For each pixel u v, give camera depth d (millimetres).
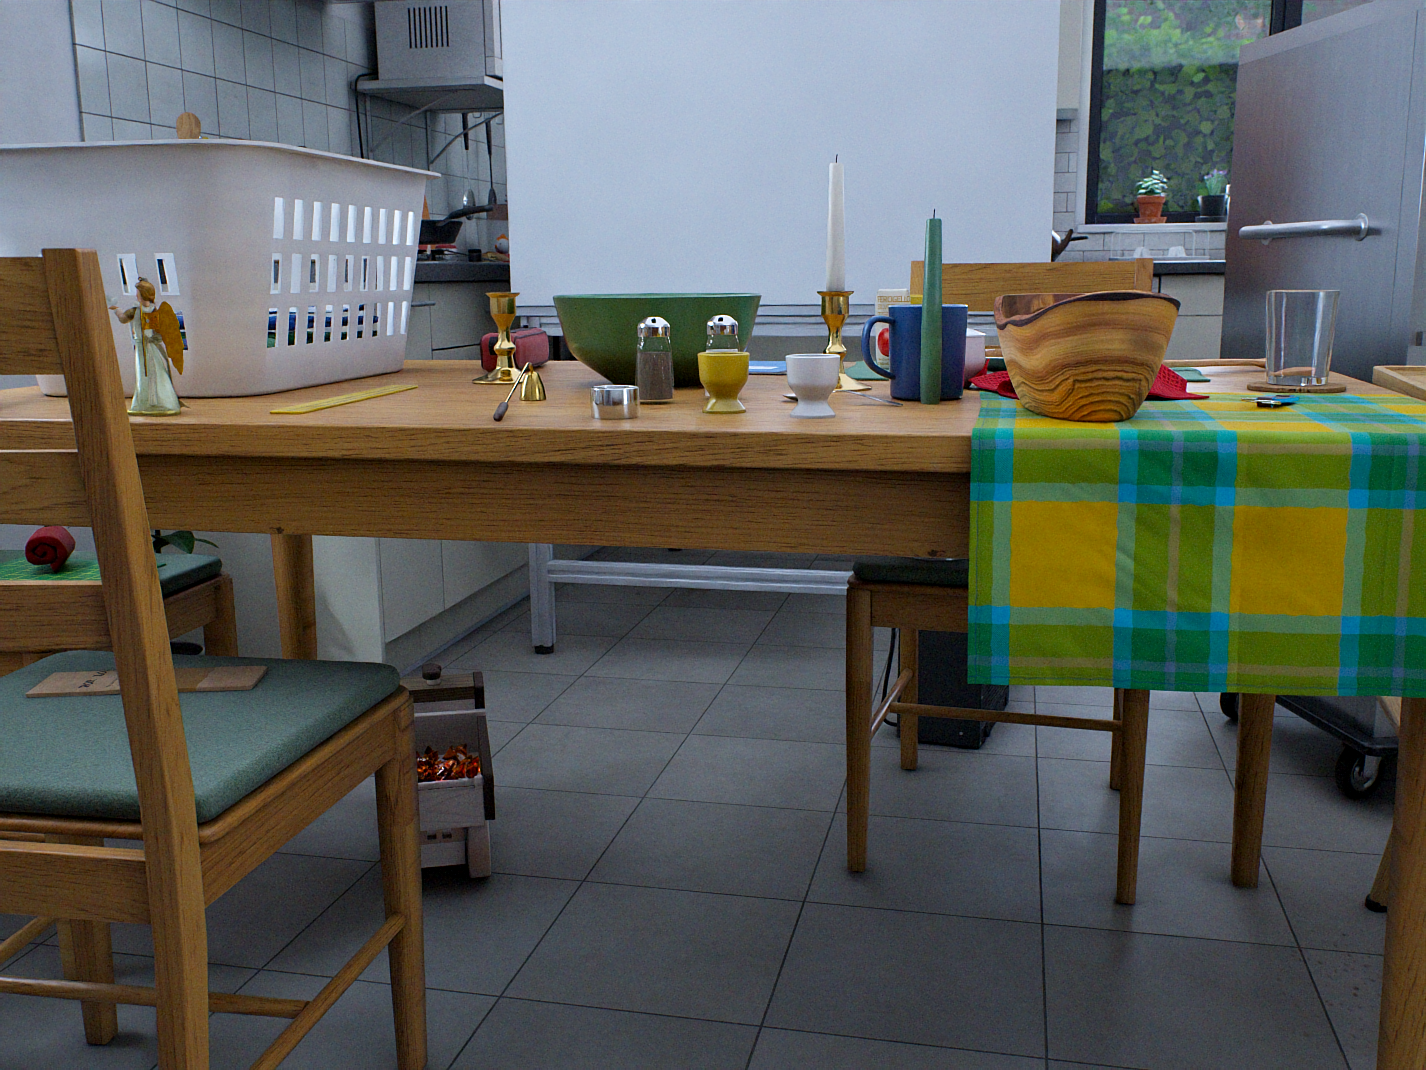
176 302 1444
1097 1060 1518
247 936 1823
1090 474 1065
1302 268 2329
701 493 1185
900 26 2716
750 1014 1619
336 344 1660
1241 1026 1584
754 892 1939
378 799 1438
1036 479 1074
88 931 1535
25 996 1675
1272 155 2414
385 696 1388
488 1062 1525
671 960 1749
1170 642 1073
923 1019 1605
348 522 1266
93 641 992
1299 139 2326
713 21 2797
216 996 1293
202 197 1403
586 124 2897
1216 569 1057
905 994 1661
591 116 2891
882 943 1788
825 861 2040
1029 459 1073
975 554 1093
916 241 2787
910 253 2795
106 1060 1536
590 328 1517
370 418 1250
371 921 1862
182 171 1396
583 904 1907
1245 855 1933
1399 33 2045
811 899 1916
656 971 1721
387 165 1678
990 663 1107
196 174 1396
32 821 1089
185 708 1287
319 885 1975
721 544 1190
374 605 2747
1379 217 2108
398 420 1230
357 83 3730
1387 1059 1145
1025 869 2006
